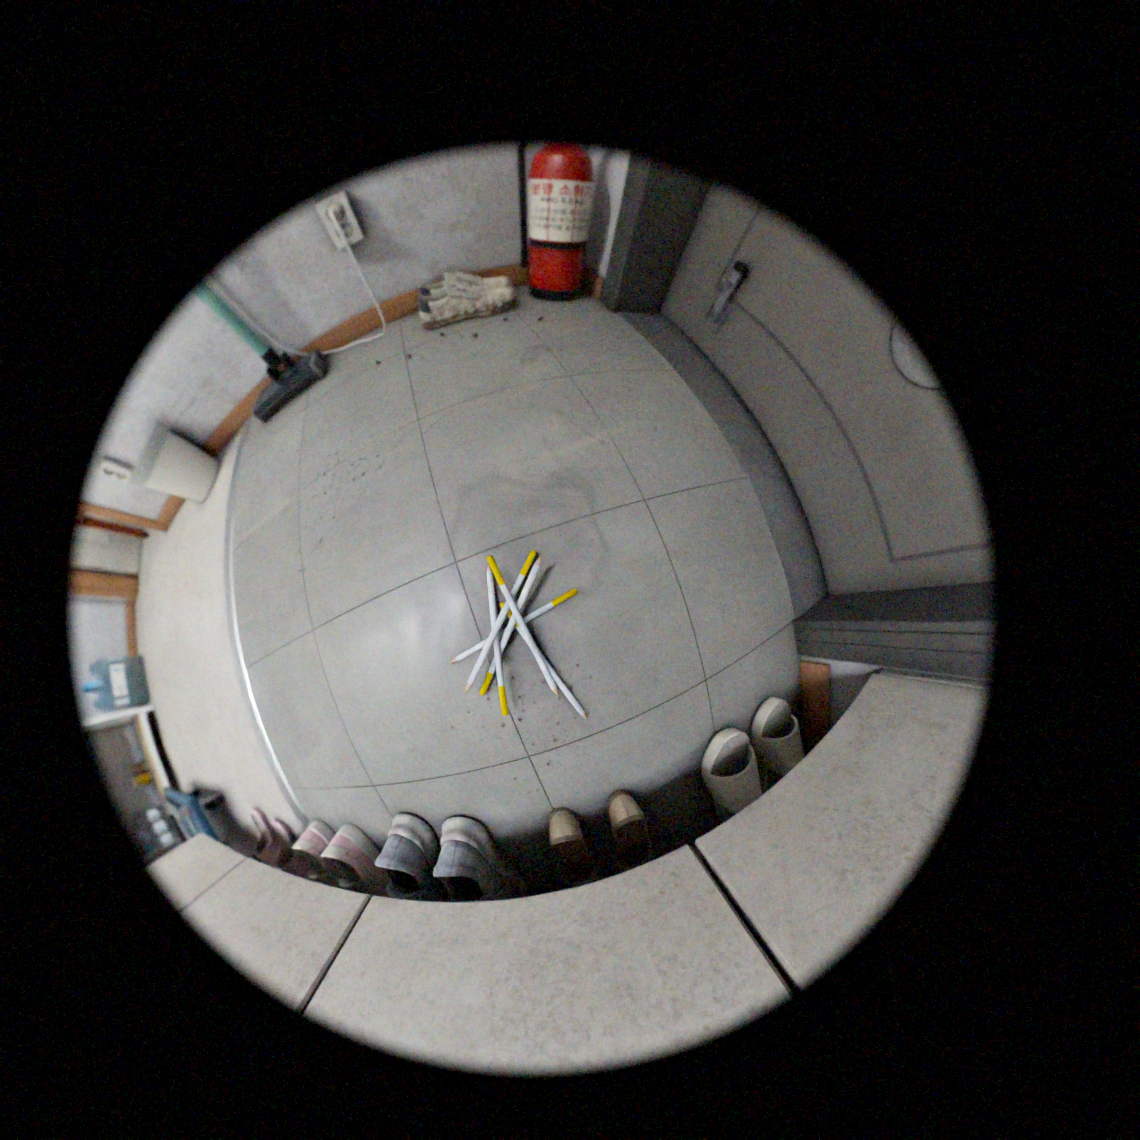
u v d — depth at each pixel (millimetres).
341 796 293
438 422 317
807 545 303
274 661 304
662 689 299
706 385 317
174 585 315
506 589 266
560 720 299
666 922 78
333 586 308
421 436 316
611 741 297
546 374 320
